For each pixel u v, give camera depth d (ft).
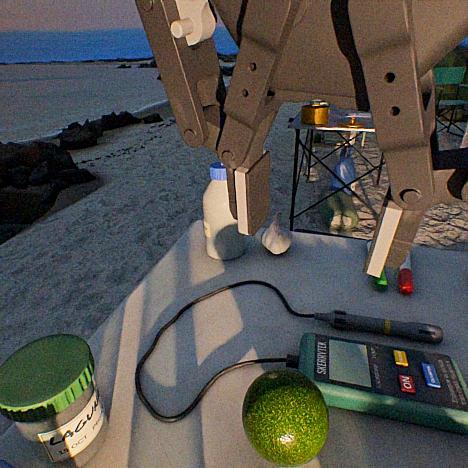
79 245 6.967
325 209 7.339
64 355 0.911
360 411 1.061
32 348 0.937
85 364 0.882
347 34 0.290
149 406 1.100
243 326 1.437
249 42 0.317
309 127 5.656
